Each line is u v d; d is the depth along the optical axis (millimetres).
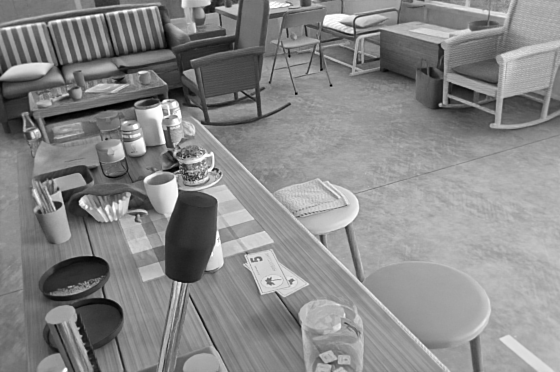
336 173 3565
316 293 1115
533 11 3981
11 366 2219
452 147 3785
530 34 4016
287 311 1073
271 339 1006
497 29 4189
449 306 1408
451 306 1407
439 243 2761
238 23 4676
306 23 4974
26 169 1811
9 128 4786
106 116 1877
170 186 1417
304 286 1138
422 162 3610
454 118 4266
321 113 4603
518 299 2337
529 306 2292
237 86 4351
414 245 2763
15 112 4736
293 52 6595
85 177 1701
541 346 2087
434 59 4750
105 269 1247
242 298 1120
